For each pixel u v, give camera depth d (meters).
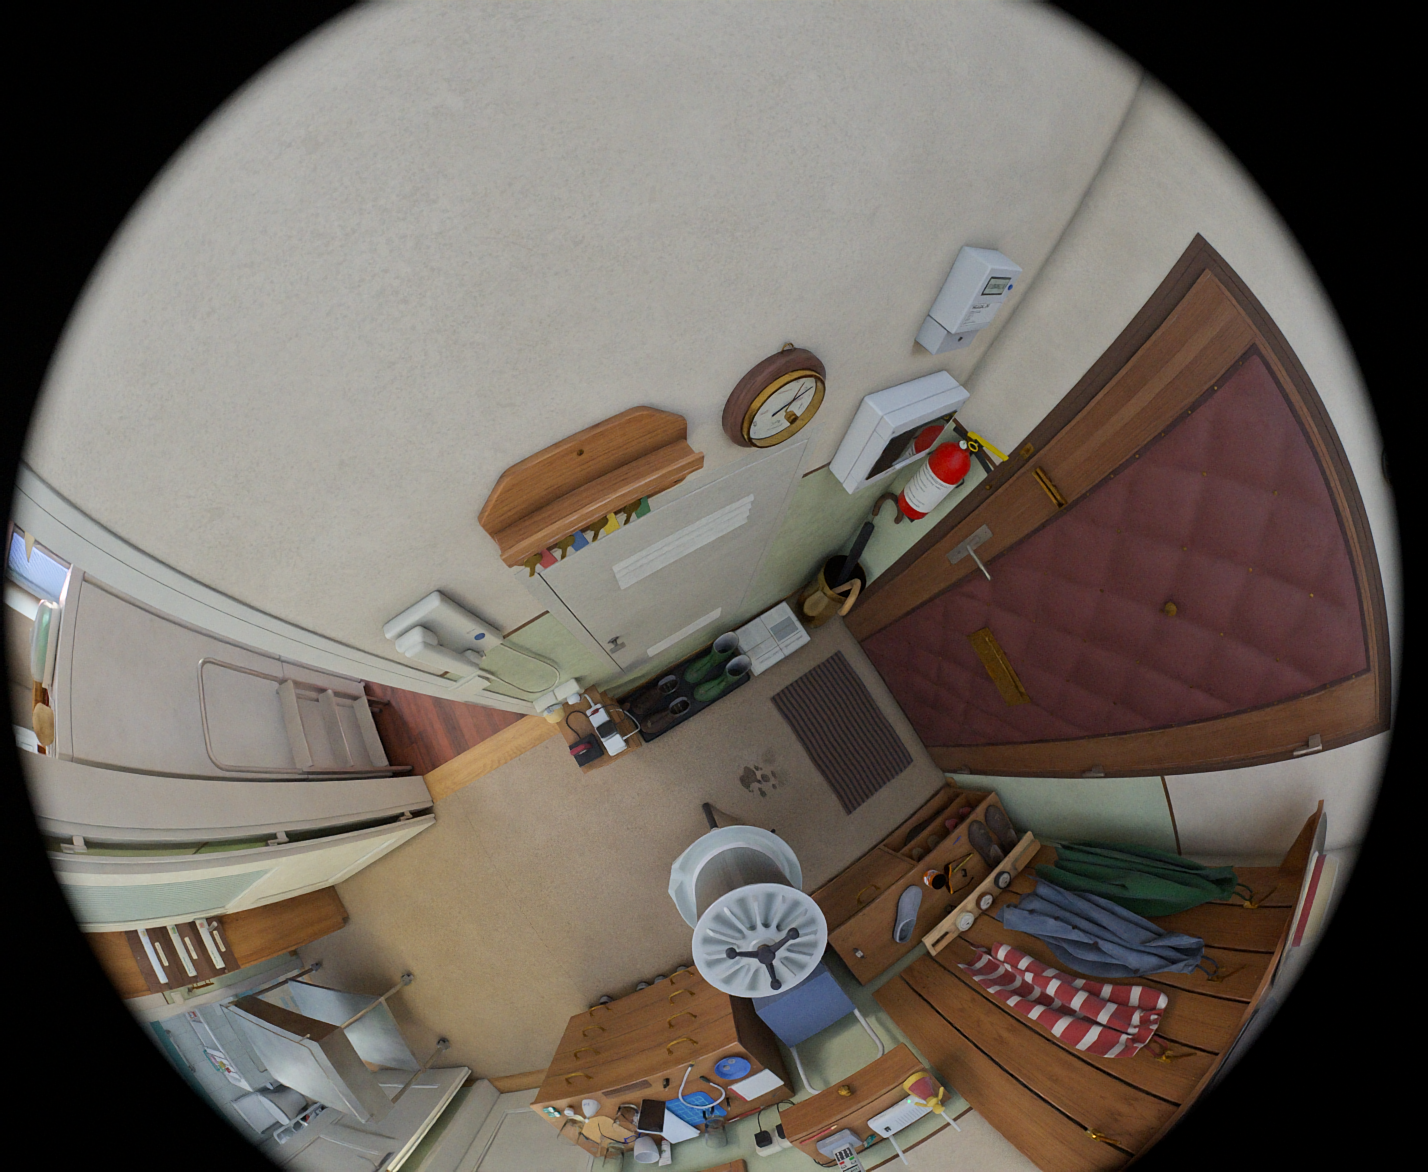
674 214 0.214
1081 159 0.167
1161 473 0.435
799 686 1.911
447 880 1.521
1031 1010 0.484
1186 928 0.312
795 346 0.426
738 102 0.134
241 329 0.096
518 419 0.319
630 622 0.989
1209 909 0.281
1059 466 0.670
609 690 1.571
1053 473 0.694
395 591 0.397
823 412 0.607
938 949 0.995
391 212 0.112
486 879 1.547
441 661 0.495
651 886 1.602
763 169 0.197
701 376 0.400
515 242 0.179
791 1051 0.859
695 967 1.343
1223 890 0.259
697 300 0.304
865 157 0.200
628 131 0.137
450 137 0.091
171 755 0.448
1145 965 0.322
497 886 1.542
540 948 1.457
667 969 1.467
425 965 1.335
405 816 1.387
